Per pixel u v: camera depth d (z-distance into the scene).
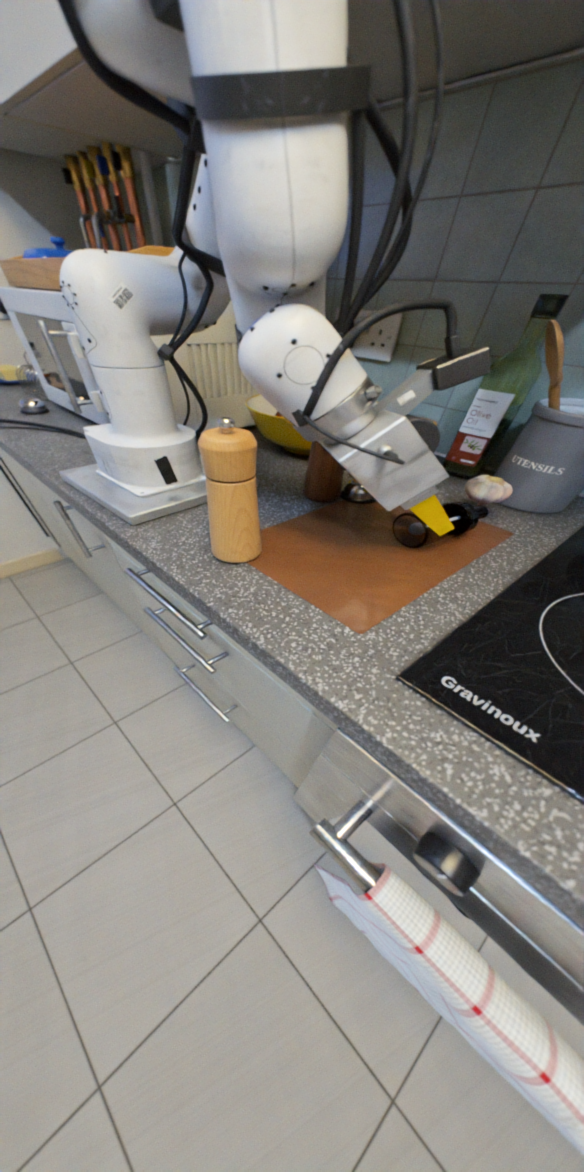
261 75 0.166
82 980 0.676
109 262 0.329
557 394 0.425
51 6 0.397
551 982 0.285
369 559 0.414
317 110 0.178
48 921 0.736
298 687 0.298
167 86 0.227
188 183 0.290
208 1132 0.559
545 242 0.451
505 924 0.282
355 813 0.354
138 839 0.851
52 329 0.641
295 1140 0.557
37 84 0.485
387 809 0.322
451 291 0.544
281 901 0.775
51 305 0.573
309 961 0.707
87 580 1.585
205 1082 0.595
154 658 1.267
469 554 0.430
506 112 0.415
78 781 0.945
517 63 0.391
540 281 0.474
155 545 0.420
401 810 0.297
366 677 0.286
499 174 0.445
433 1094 0.594
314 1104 0.582
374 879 0.313
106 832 0.860
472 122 0.436
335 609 0.346
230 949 0.715
